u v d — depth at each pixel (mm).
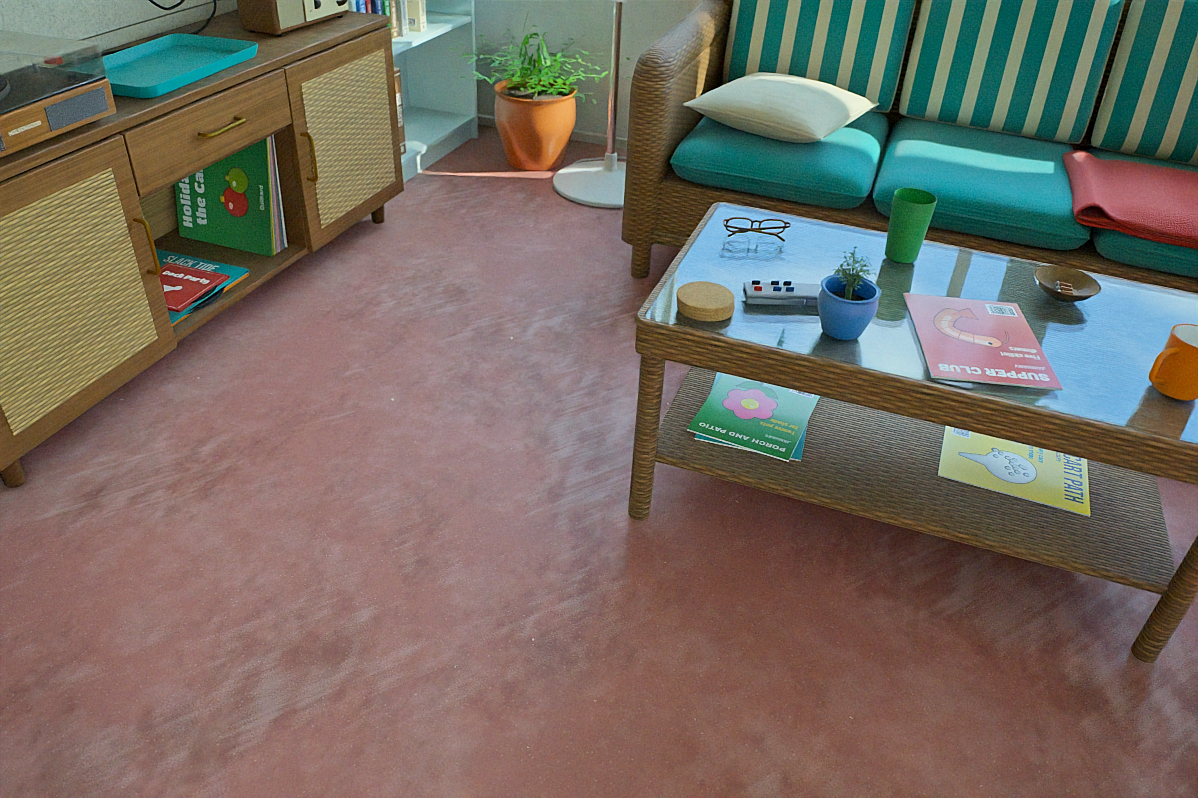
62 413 1764
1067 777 1336
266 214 2332
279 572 1612
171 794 1255
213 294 2185
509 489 1825
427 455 1902
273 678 1426
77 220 1687
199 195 2383
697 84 2544
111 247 1780
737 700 1432
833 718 1411
